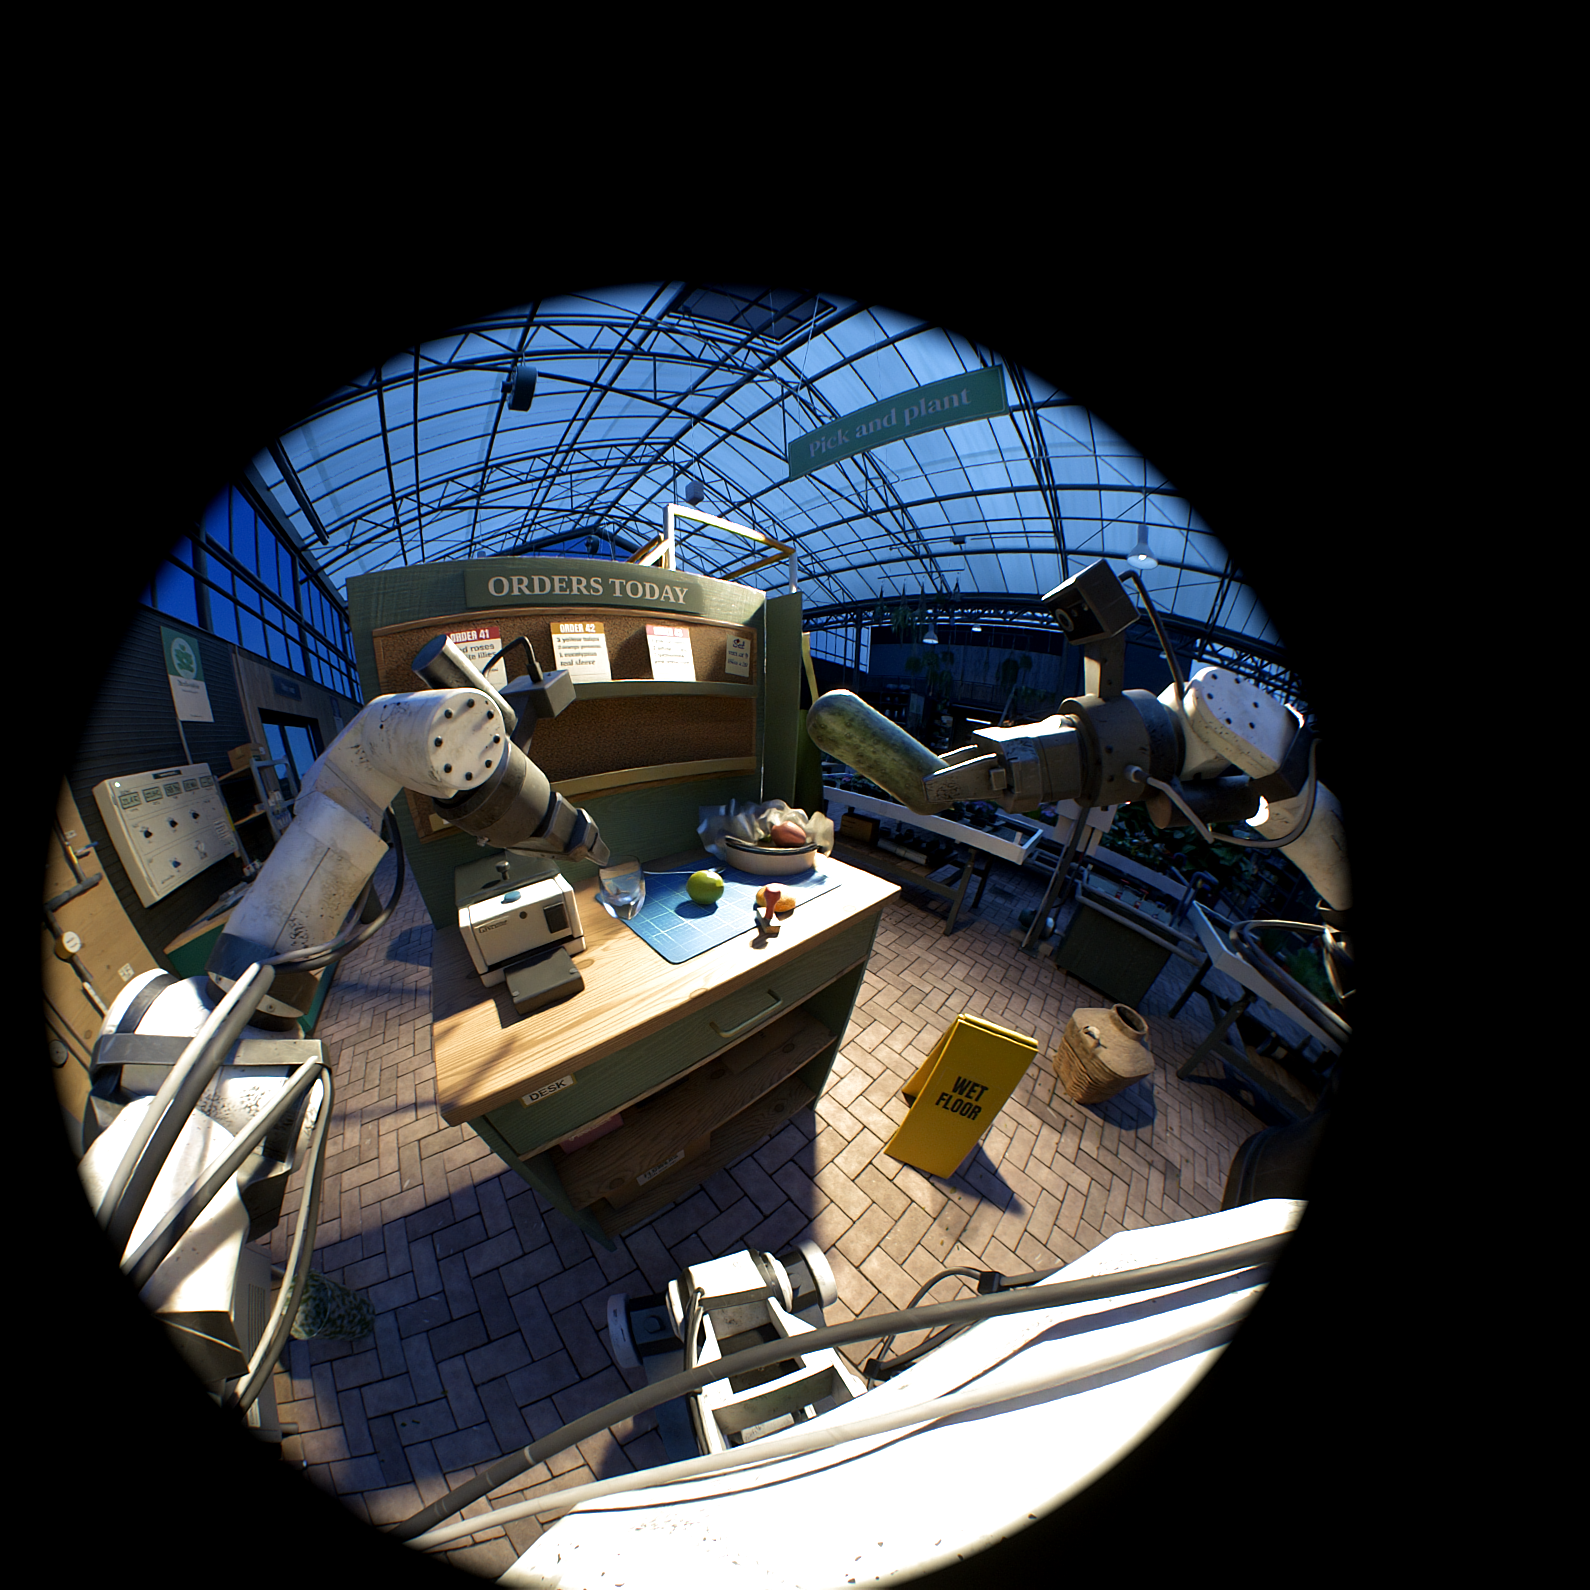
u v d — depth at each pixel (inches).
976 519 119.25
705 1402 8.04
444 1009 17.50
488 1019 16.97
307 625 94.29
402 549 124.57
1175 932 42.18
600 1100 19.65
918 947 84.58
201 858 38.96
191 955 33.25
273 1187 3.51
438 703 5.89
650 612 22.06
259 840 68.63
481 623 16.41
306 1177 4.47
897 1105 49.68
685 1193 37.72
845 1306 28.03
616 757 27.18
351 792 6.97
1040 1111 43.53
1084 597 3.79
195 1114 2.59
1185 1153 26.81
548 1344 24.81
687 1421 16.47
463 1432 14.44
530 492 141.01
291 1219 27.76
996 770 7.43
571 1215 24.56
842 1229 35.74
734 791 36.12
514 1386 20.18
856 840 111.80
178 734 28.90
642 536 236.19
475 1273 30.15
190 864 35.26
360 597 11.05
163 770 24.77
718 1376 2.37
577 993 18.65
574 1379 21.97
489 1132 15.68
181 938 31.48
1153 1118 34.77
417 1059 57.71
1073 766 6.20
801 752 33.84
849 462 116.79
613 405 77.20
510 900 18.29
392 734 6.28
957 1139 36.58
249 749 51.77
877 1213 36.69
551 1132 18.45
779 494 168.33
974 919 96.06
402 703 6.23
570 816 13.53
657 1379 19.70
